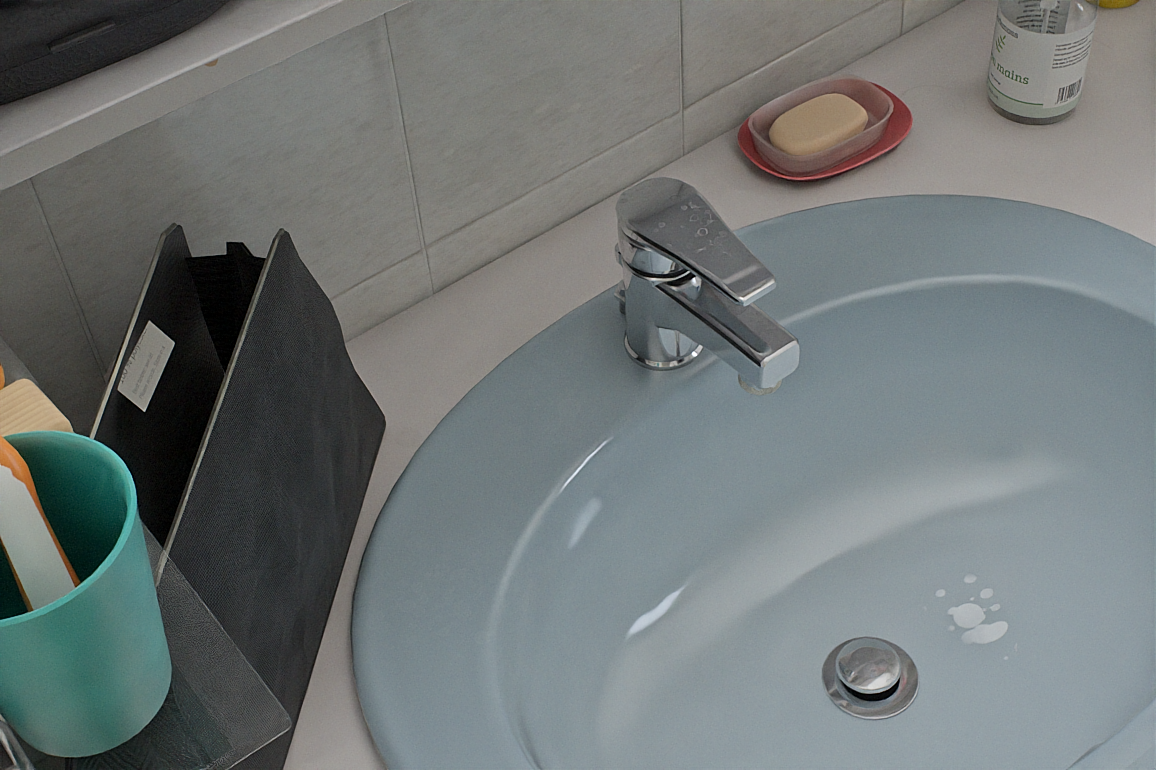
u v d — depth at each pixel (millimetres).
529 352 1030
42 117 698
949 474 1111
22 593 433
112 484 431
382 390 1036
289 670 847
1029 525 1086
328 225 1002
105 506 442
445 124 1017
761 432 1072
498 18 994
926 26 1273
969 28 1268
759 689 1024
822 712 1012
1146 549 1039
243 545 792
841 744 995
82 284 910
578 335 1040
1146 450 1050
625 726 994
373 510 968
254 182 946
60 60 695
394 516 944
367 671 871
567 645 982
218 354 965
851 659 1021
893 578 1076
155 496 920
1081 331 1055
